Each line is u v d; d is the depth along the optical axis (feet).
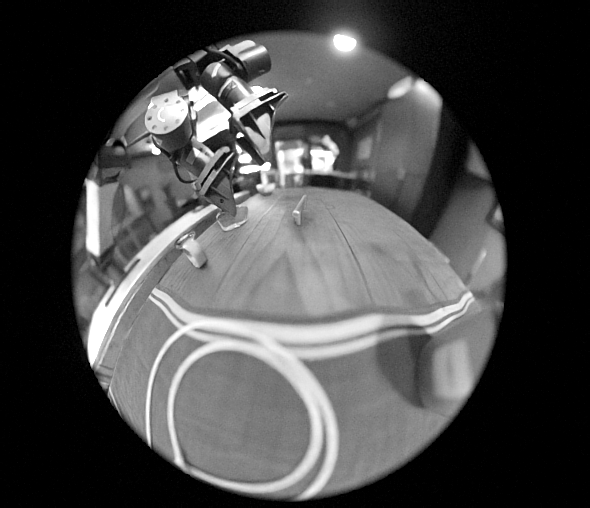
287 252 0.481
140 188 2.628
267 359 0.205
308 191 1.661
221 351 0.209
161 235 0.972
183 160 0.279
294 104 3.661
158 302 0.290
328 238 0.546
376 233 0.588
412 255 0.418
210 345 0.207
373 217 0.808
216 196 0.499
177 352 0.177
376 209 1.036
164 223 1.992
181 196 7.169
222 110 2.808
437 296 0.213
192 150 0.270
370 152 4.710
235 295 0.339
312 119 5.823
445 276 0.260
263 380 0.170
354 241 0.521
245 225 0.742
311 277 0.376
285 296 0.331
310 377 0.172
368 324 0.234
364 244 0.501
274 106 0.240
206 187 0.404
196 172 0.369
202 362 0.179
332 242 0.519
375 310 0.258
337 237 0.551
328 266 0.407
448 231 1.250
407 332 0.181
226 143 7.479
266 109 0.242
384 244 0.499
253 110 0.213
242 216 0.909
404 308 0.234
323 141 4.645
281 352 0.207
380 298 0.286
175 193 6.329
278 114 4.978
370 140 4.160
